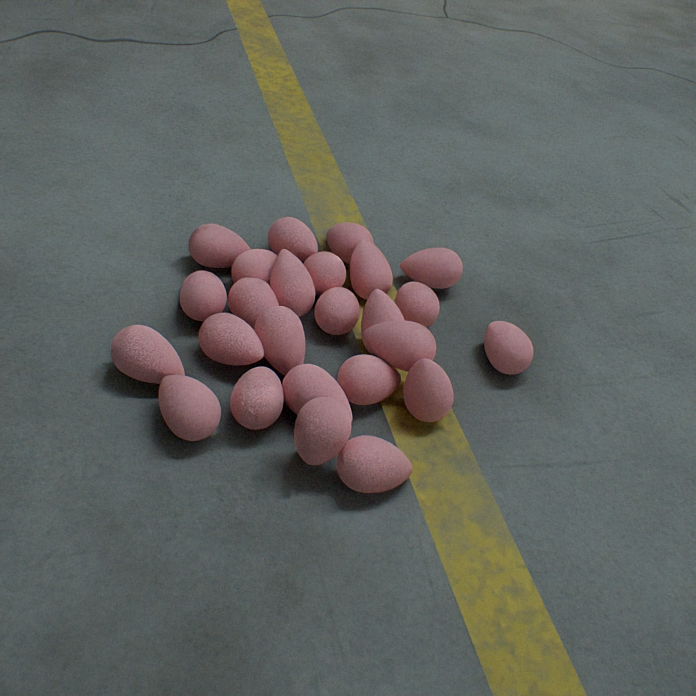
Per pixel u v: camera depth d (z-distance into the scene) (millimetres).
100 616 463
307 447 544
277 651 466
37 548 489
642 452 651
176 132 927
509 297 789
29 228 736
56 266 700
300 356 634
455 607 509
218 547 512
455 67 1253
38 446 548
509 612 512
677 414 697
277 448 585
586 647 504
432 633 492
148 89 1000
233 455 573
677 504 614
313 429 536
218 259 716
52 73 987
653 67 1431
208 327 625
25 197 773
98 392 596
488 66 1283
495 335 682
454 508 571
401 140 1018
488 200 936
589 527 580
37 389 587
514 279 816
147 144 894
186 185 842
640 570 558
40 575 476
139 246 745
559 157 1064
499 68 1285
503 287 801
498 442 631
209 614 476
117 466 547
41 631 450
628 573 555
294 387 588
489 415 653
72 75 993
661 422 684
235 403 573
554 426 657
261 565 508
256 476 562
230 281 728
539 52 1382
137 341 588
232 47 1154
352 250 758
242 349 616
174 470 553
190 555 504
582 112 1202
